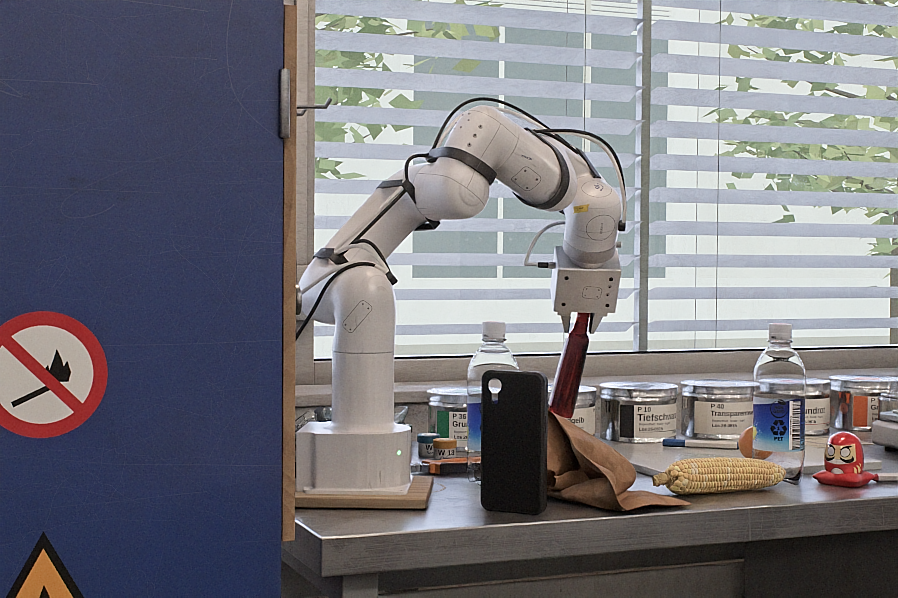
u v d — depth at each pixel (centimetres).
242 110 121.8
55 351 116.4
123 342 118.6
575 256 200.9
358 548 155.6
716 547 258.6
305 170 253.5
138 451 119.3
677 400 266.6
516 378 168.1
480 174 183.9
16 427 115.5
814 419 244.3
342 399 175.5
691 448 217.9
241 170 121.9
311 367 256.8
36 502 116.3
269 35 122.5
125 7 117.7
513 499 168.7
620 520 168.1
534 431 167.2
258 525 123.5
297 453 174.0
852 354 302.6
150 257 119.2
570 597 247.5
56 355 116.5
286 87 122.4
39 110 115.4
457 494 181.8
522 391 167.8
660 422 232.7
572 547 165.7
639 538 169.1
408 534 157.8
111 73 117.5
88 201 117.1
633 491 175.7
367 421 174.8
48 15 115.4
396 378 263.2
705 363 288.7
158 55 118.9
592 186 197.5
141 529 119.6
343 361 175.2
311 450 173.9
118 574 119.0
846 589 228.1
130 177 118.3
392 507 170.2
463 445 220.2
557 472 177.2
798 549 240.1
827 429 246.9
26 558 116.1
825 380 250.7
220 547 122.3
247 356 122.6
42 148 115.6
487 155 184.8
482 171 183.6
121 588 119.2
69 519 117.4
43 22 115.3
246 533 123.1
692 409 240.2
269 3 122.4
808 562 237.5
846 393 251.4
